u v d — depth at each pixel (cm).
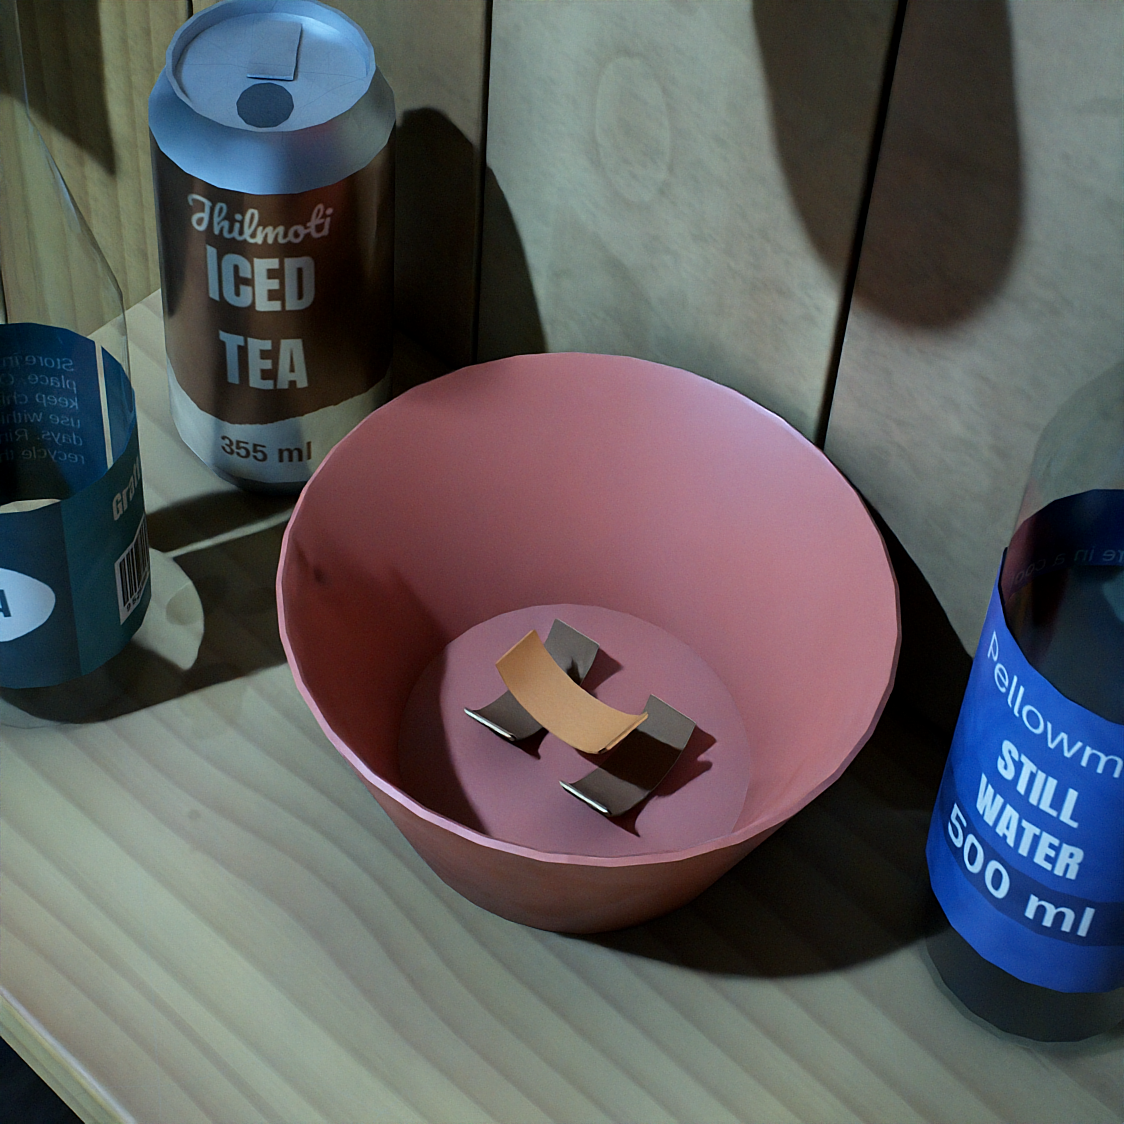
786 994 58.4
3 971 57.3
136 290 83.8
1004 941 55.2
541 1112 55.9
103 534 58.2
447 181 67.7
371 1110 55.6
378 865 60.0
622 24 59.3
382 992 57.7
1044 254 53.2
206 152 59.6
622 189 62.4
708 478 63.2
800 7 54.7
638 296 64.1
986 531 59.1
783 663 61.9
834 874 60.8
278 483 66.7
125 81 77.3
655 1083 56.6
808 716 59.9
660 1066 56.9
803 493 61.5
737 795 61.5
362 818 60.9
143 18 74.7
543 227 65.6
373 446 60.9
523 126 64.0
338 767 61.9
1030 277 53.9
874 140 55.4
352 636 60.3
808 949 59.3
